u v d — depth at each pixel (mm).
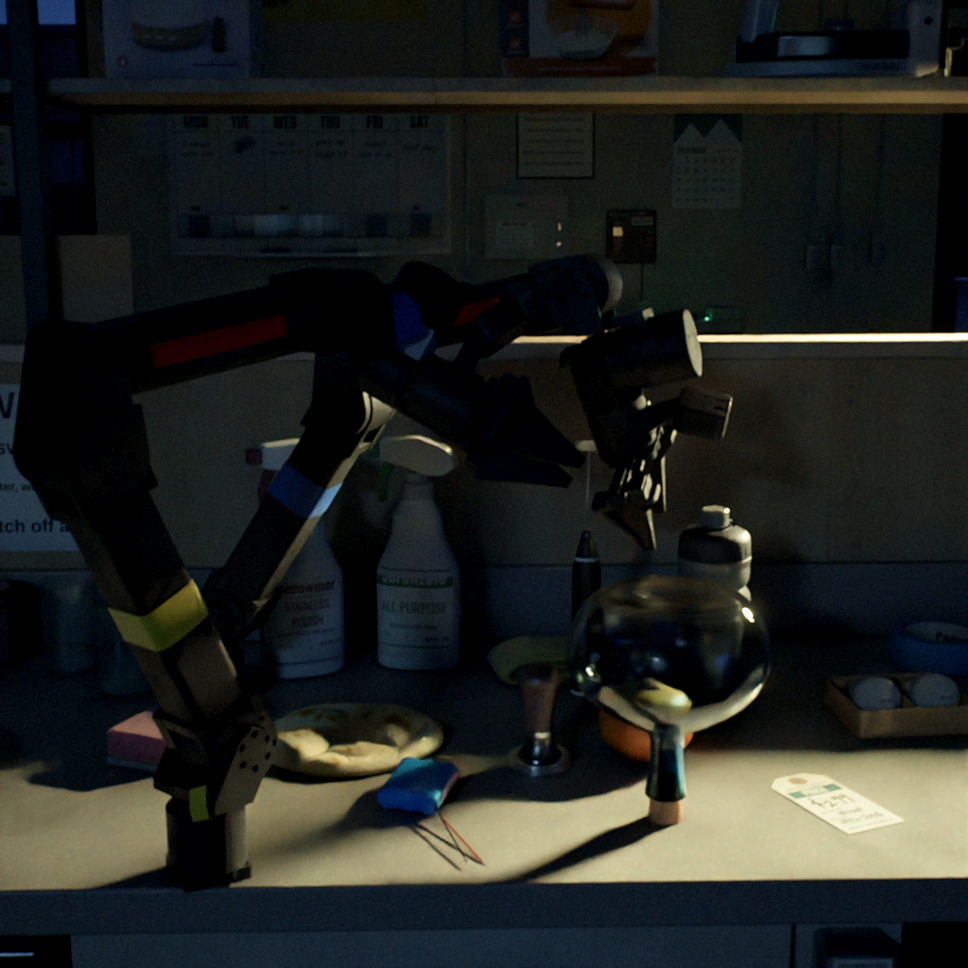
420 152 5713
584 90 1695
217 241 5762
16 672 1582
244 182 5720
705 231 5811
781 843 1151
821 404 1673
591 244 5811
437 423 1154
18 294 1726
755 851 1137
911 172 5785
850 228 5823
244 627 1414
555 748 1305
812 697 1493
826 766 1309
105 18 1679
